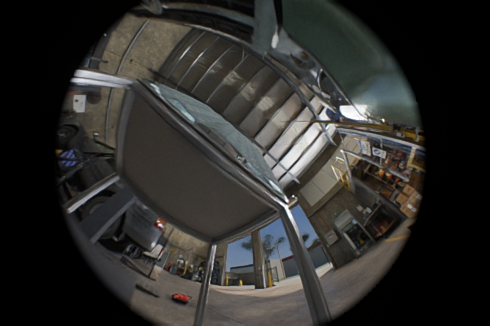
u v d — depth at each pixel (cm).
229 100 477.6
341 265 113.1
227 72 409.9
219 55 356.4
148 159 28.7
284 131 544.6
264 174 35.3
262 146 566.6
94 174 58.2
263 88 449.1
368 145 85.8
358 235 266.6
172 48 277.2
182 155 27.9
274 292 128.2
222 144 579.6
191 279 351.3
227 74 398.7
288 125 534.1
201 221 41.4
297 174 679.7
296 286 133.4
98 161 74.3
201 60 366.3
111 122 246.5
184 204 36.8
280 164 578.1
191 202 35.9
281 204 30.8
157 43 179.2
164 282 87.6
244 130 548.4
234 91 457.0
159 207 40.1
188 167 29.4
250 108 497.8
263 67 379.9
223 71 406.2
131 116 21.7
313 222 372.6
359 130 92.7
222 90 452.4
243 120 506.9
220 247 834.8
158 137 25.5
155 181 32.7
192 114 27.5
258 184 29.9
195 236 43.7
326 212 343.6
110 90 145.5
